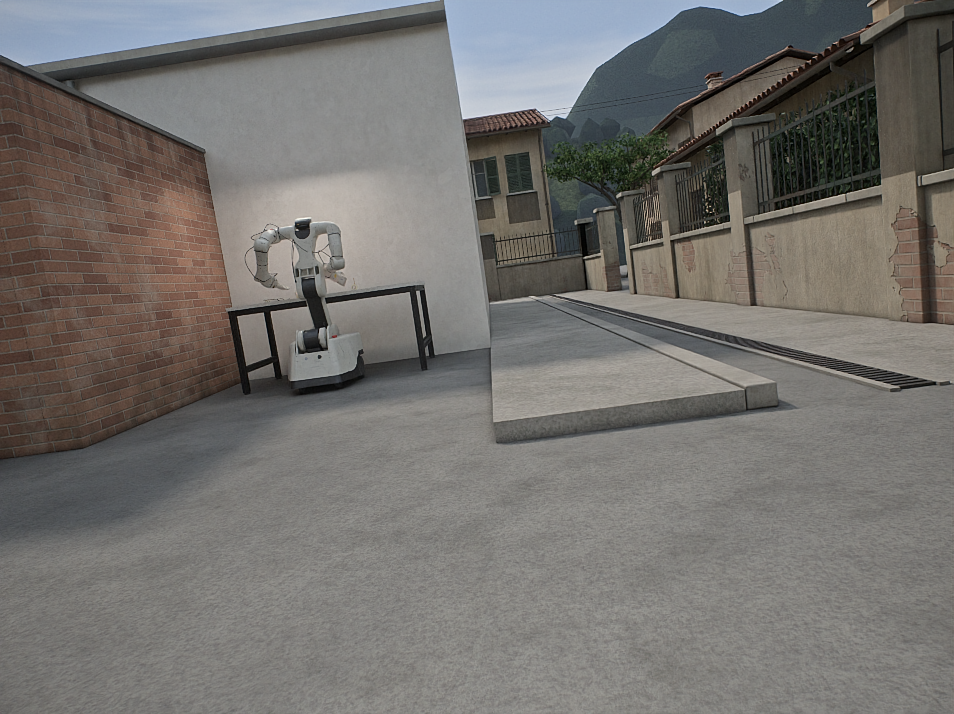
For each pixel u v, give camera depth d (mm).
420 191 5885
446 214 5906
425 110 5791
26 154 3535
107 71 5710
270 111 5823
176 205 5212
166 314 4817
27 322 3594
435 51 5724
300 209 5930
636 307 8457
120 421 4064
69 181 3878
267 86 5796
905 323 4009
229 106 5826
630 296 11199
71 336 3705
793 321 4849
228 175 5906
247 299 6050
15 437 3682
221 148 5876
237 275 6023
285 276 6014
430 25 5697
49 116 3774
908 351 3135
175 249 5095
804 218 5258
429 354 5811
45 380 3635
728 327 5034
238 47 5633
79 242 3895
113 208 4307
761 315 5537
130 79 5815
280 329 6079
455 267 5967
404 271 5982
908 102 3771
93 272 3993
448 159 5842
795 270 5531
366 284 6006
